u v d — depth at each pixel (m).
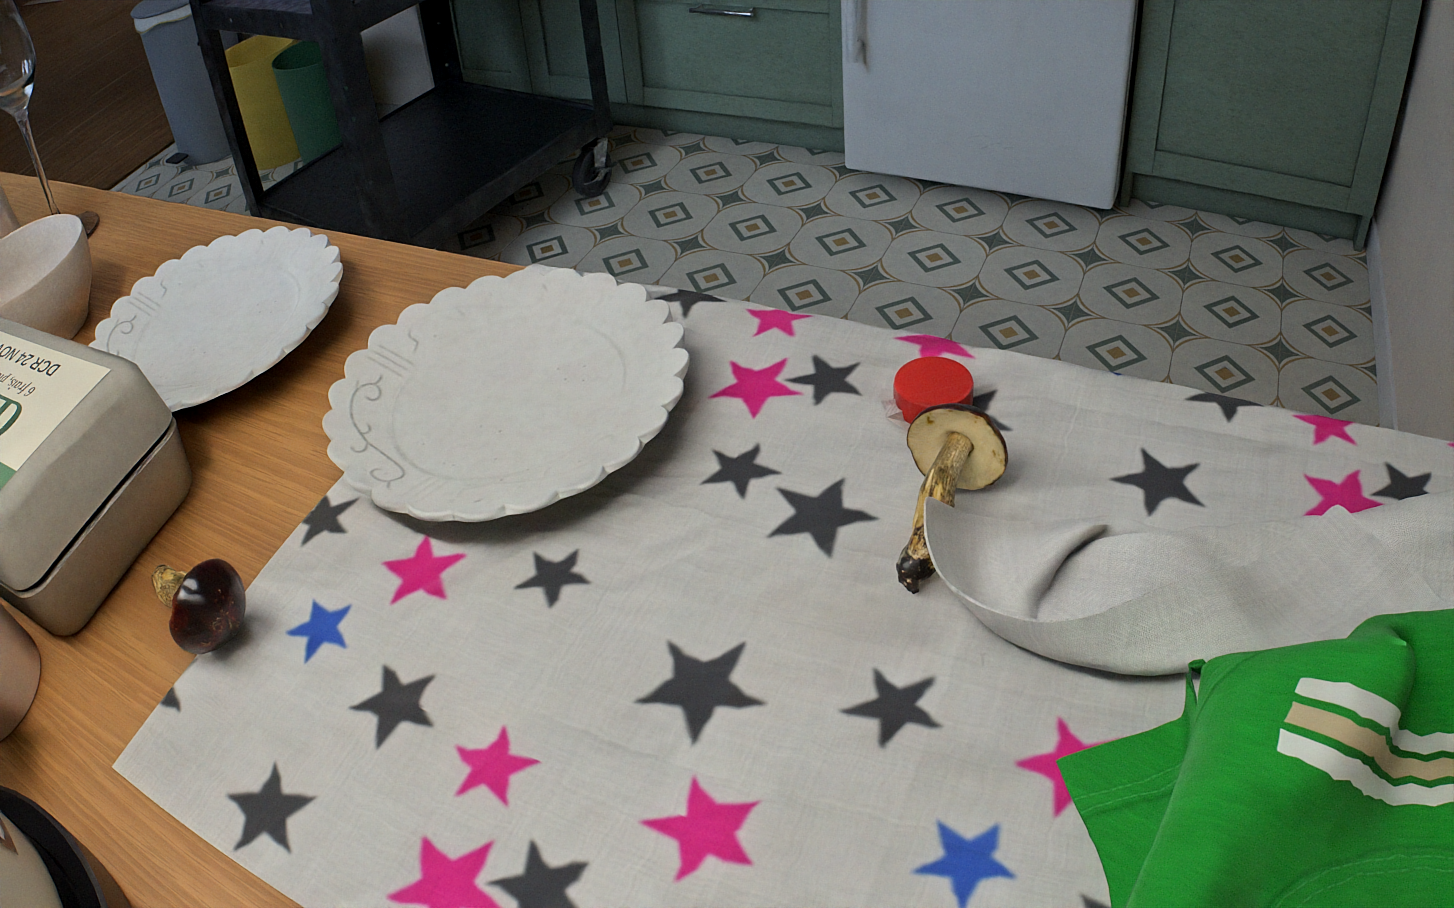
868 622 0.329
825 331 0.444
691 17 2.299
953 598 0.336
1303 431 0.401
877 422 0.402
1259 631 0.303
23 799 0.214
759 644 0.320
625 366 0.400
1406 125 1.963
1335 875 0.247
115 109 2.965
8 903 0.156
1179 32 2.018
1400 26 1.857
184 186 2.439
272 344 0.405
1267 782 0.244
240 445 0.380
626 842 0.263
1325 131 2.050
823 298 2.016
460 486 0.344
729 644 0.320
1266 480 0.381
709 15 2.284
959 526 0.345
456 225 1.912
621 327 0.415
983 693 0.308
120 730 0.265
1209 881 0.229
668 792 0.277
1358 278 2.120
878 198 2.318
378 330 0.402
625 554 0.347
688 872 0.257
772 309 0.458
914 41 2.101
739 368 0.427
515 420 0.381
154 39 2.254
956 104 2.164
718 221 2.235
